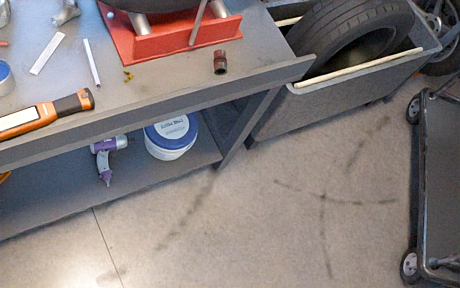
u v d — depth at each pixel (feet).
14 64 3.394
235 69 3.980
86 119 3.091
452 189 6.604
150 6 3.448
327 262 6.516
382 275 6.670
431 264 5.884
